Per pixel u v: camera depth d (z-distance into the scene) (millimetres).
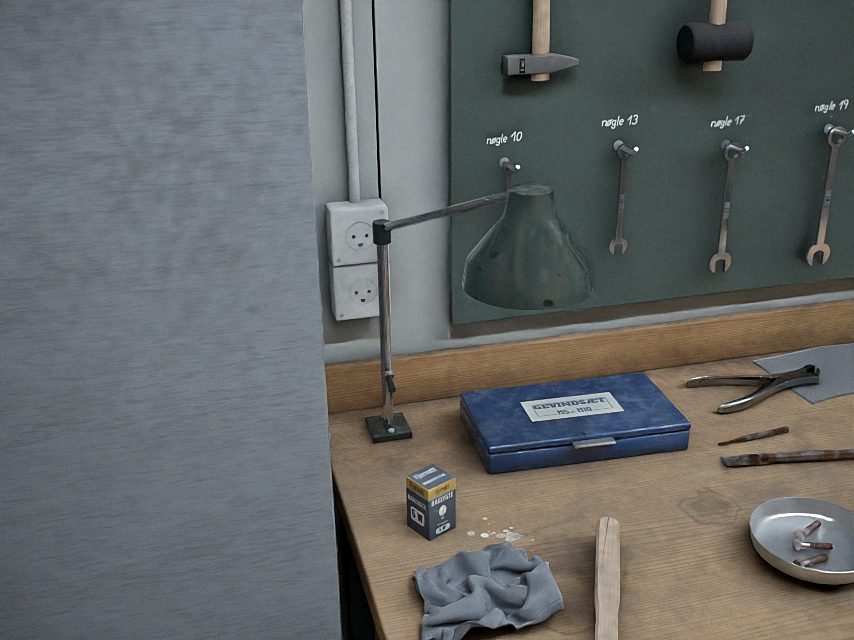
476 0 1307
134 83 831
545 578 1056
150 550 1012
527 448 1332
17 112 816
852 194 1585
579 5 1346
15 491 948
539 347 1553
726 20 1410
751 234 1565
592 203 1470
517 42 1343
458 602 1047
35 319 887
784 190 1548
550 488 1305
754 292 1648
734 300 1644
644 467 1350
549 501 1277
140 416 951
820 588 1109
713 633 1044
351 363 1486
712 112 1462
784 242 1587
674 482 1314
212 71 843
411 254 1459
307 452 1015
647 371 1624
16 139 824
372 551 1184
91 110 830
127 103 835
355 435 1443
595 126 1422
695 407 1507
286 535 1048
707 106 1456
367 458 1383
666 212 1509
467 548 1187
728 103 1463
